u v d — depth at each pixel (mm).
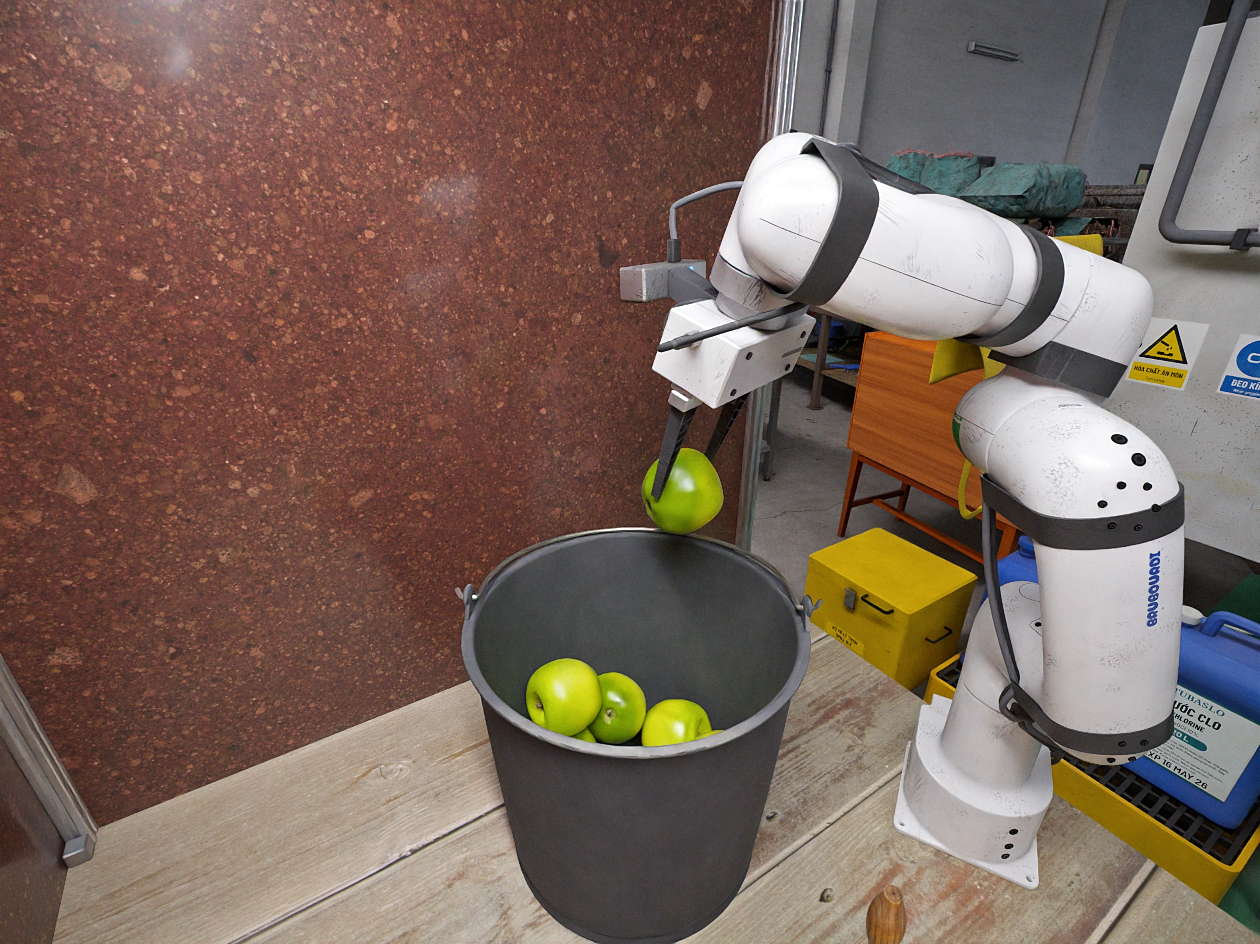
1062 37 9461
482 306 644
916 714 764
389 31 516
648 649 702
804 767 692
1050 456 367
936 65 8226
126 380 505
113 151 453
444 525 713
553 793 439
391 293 591
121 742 606
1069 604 380
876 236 339
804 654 476
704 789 428
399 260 585
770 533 2853
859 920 544
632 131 664
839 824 628
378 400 621
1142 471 341
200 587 594
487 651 548
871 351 2454
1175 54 11452
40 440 489
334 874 581
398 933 534
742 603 614
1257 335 1400
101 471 518
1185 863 1328
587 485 806
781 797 657
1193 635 1359
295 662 674
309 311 559
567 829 454
